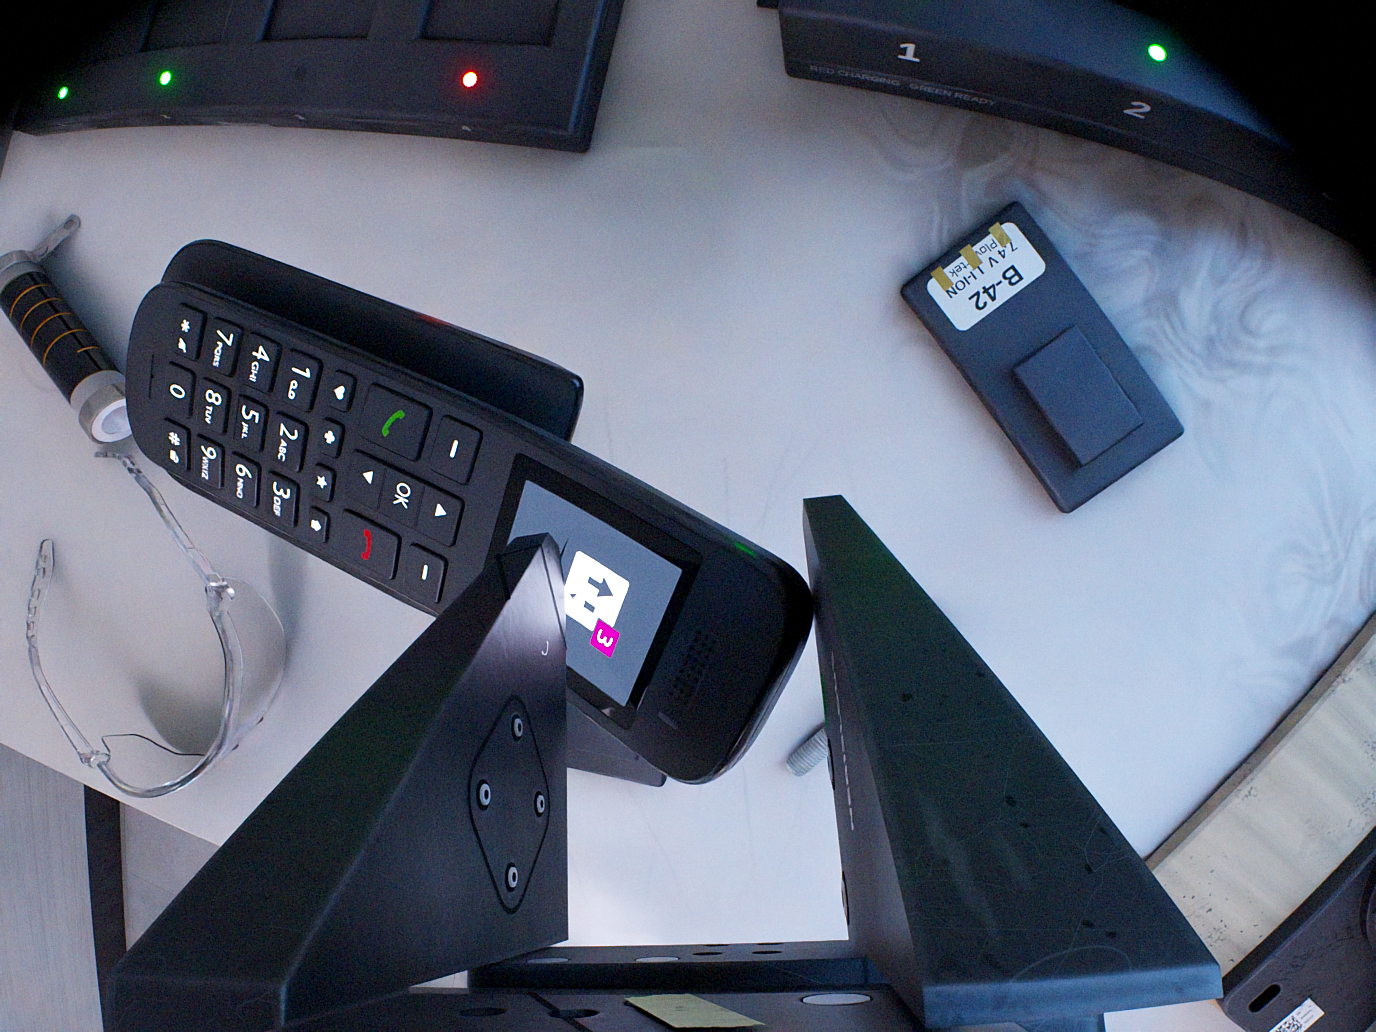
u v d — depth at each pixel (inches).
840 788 4.02
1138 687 10.25
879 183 9.50
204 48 10.36
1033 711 10.70
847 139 9.44
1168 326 9.04
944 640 3.09
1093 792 10.75
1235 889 10.11
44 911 58.95
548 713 4.84
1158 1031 11.36
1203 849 10.11
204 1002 2.13
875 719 2.70
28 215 12.85
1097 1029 2.28
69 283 12.95
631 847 12.86
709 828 12.42
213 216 11.90
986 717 2.60
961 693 2.75
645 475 11.25
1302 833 9.68
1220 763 10.18
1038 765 2.34
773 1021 2.03
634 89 9.91
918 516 10.45
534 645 4.69
